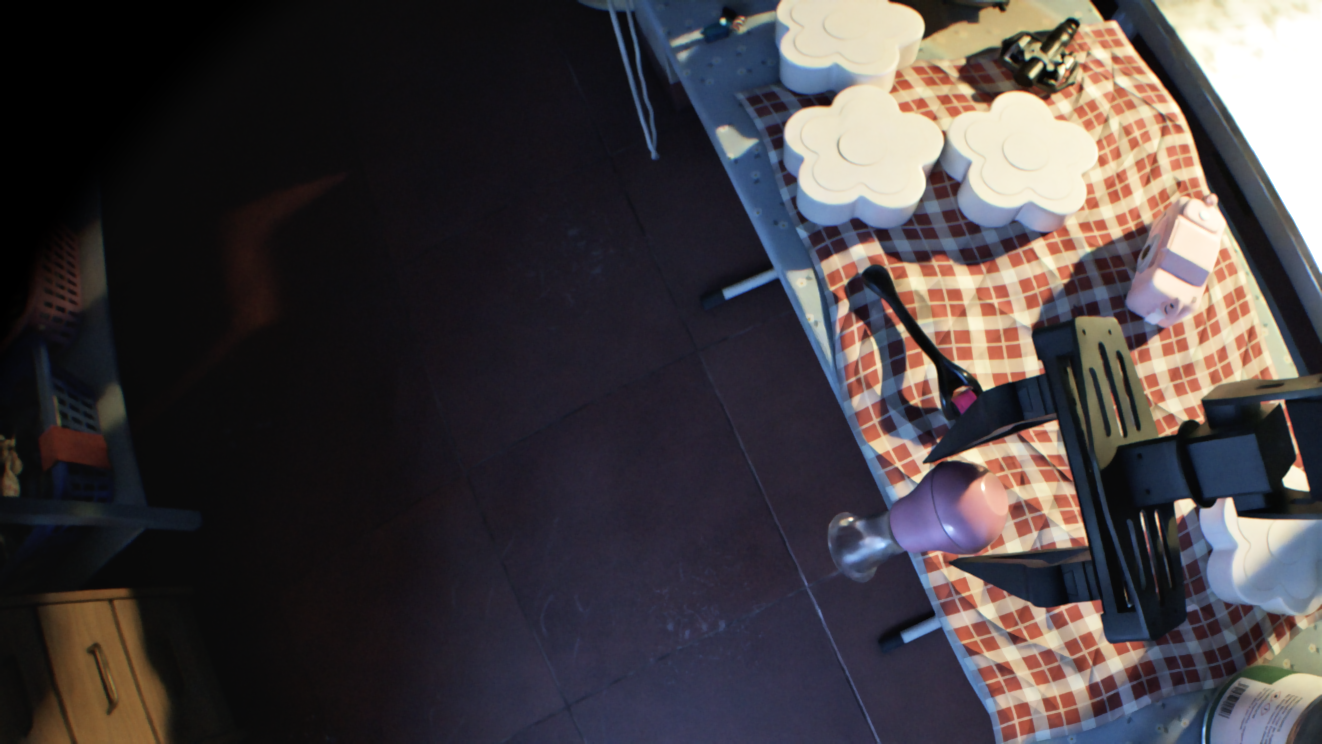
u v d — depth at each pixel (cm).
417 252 130.0
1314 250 64.0
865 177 56.9
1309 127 61.9
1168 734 71.3
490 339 135.4
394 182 126.1
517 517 141.6
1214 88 60.4
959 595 67.2
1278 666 71.7
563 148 130.4
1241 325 66.5
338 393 132.4
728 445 144.6
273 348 128.2
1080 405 38.8
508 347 136.2
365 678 141.9
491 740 147.0
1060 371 37.8
